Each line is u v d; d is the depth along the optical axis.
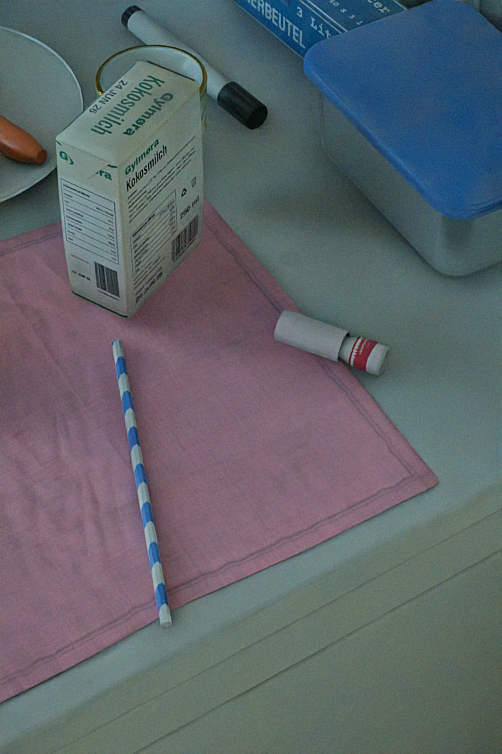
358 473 0.931
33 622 0.864
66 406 0.959
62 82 1.126
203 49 1.177
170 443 0.943
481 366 0.985
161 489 0.921
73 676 0.845
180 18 1.200
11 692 0.837
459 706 1.114
